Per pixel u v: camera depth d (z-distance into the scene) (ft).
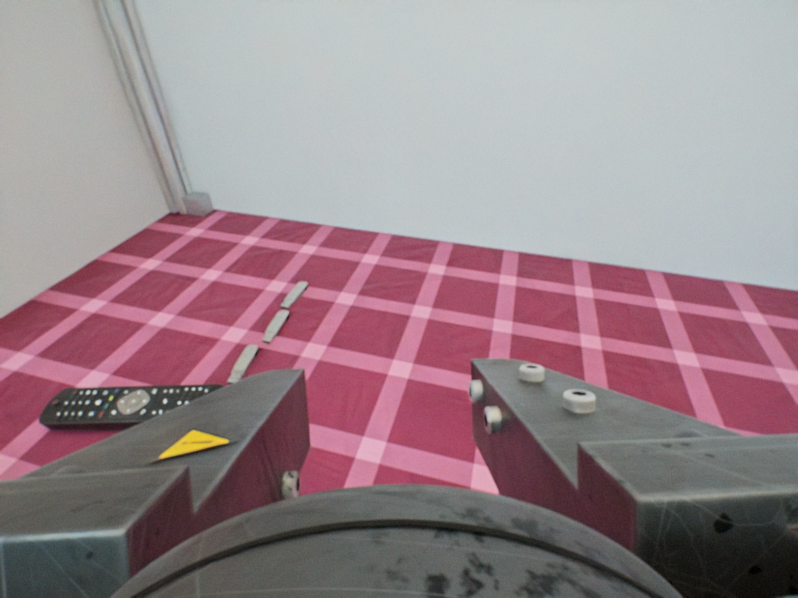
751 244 2.079
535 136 2.039
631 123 1.900
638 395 1.599
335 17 1.954
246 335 1.847
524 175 2.166
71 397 1.475
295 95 2.227
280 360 1.728
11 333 1.843
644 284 2.184
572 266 2.316
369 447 1.412
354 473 1.337
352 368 1.696
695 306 2.040
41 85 1.927
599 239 2.268
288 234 2.575
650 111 1.853
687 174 1.966
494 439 0.325
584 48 1.778
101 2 2.079
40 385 1.612
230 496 0.212
